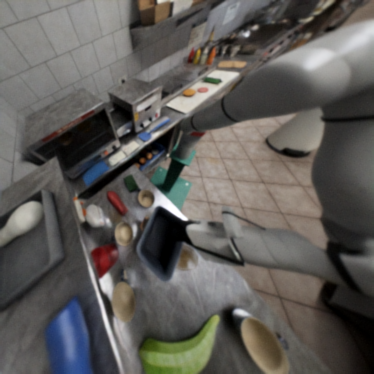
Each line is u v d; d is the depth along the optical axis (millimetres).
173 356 315
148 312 396
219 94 1159
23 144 625
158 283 432
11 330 164
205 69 1270
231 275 401
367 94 133
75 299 153
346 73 117
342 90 125
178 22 1146
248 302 360
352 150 145
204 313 368
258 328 319
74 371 113
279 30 1520
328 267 172
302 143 1182
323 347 651
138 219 578
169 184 1179
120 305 397
